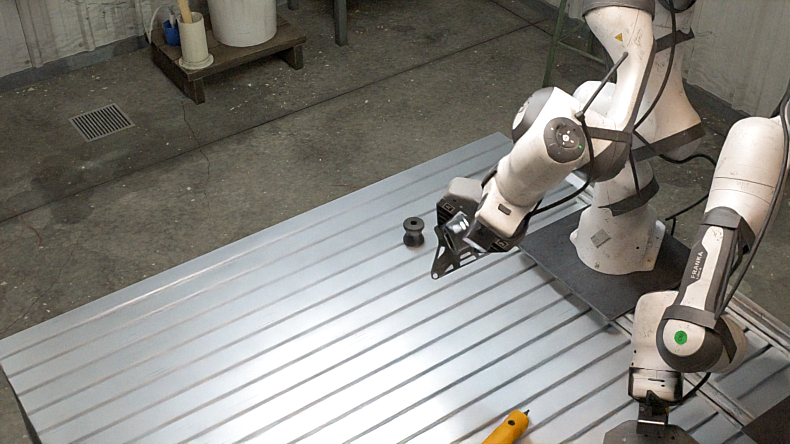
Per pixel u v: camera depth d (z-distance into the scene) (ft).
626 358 6.334
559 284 6.872
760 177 5.087
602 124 5.046
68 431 5.903
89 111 13.011
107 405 6.057
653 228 7.003
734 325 5.180
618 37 5.165
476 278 6.924
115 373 6.267
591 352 6.377
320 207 7.547
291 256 7.114
